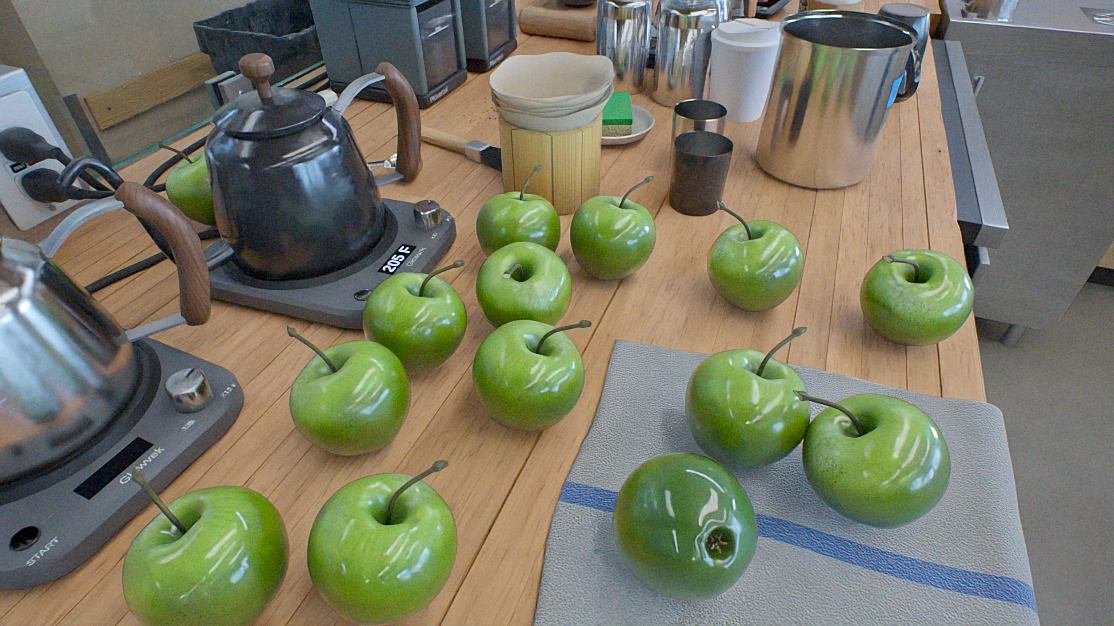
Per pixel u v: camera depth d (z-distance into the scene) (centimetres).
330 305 49.8
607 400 44.7
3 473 36.2
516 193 55.4
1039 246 158.7
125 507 36.9
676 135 68.2
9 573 33.3
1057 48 131.7
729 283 48.8
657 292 54.7
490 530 37.6
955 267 44.9
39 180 57.6
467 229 62.8
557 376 38.8
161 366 44.8
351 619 30.1
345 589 29.0
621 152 75.4
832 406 34.5
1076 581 131.0
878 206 65.1
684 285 55.4
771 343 49.6
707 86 85.0
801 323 51.3
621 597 34.1
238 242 50.5
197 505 31.6
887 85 60.5
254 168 46.8
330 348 40.5
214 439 41.7
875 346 49.1
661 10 79.7
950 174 70.0
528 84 64.6
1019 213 155.8
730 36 75.1
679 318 52.0
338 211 50.7
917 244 59.7
